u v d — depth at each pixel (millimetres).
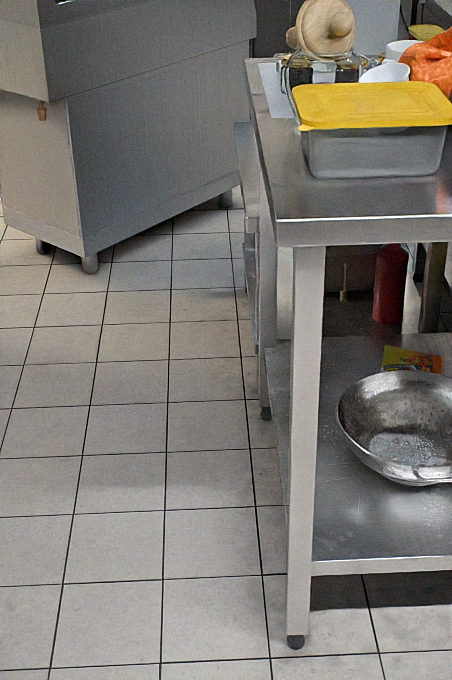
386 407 1827
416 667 1603
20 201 2857
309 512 1452
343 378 1990
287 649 1641
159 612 1718
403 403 1833
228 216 3262
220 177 3127
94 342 2546
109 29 2520
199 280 2850
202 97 2915
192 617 1707
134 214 2855
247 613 1713
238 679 1588
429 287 2165
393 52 1435
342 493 1672
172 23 2699
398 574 1790
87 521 1932
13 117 2690
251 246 2674
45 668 1616
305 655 1630
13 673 1606
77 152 2583
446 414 1803
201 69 2866
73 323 2637
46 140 2630
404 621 1691
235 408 2269
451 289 2367
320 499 1659
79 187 2635
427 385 1962
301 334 1268
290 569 1520
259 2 3457
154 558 1837
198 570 1808
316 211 1160
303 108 1230
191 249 3038
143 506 1969
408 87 1315
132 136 2731
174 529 1907
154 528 1911
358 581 1776
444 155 1322
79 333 2589
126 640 1664
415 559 1535
